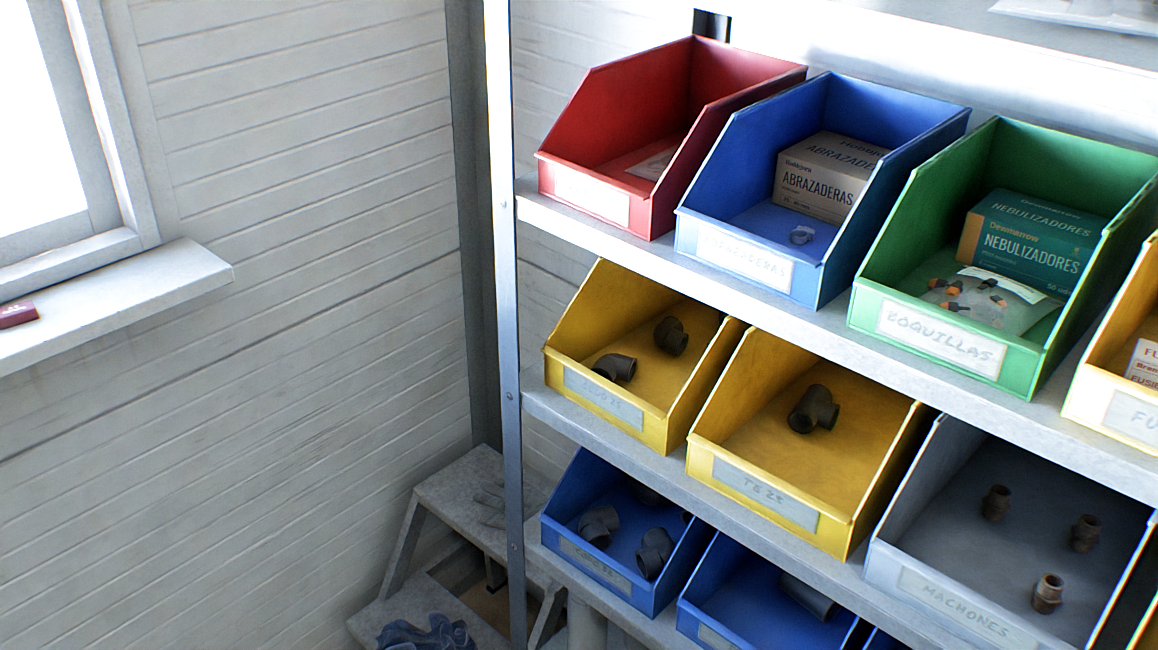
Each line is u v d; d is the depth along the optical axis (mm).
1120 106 612
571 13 1443
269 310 1536
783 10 751
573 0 1431
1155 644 902
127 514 1484
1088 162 912
